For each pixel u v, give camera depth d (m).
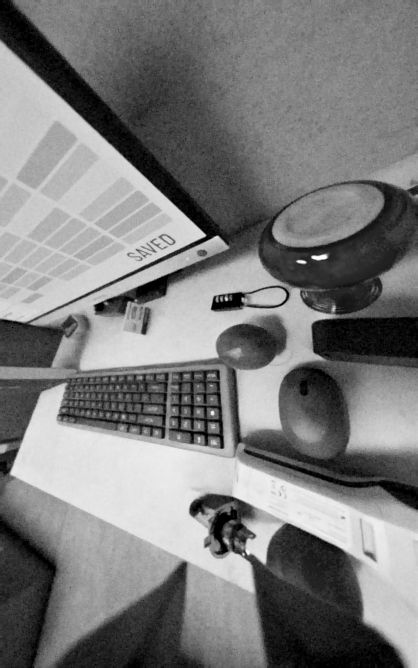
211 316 0.342
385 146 0.268
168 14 0.166
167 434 0.272
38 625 1.010
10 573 1.074
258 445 0.222
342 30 0.177
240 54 0.188
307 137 0.254
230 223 0.385
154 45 0.180
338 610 0.055
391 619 0.135
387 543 0.121
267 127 0.242
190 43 0.180
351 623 0.050
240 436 0.235
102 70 0.193
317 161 0.283
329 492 0.148
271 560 0.146
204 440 0.236
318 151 0.270
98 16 0.165
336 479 0.160
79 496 0.324
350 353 0.141
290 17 0.170
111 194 0.167
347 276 0.130
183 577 0.082
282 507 0.156
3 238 0.209
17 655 0.935
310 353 0.234
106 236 0.213
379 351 0.125
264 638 0.069
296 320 0.260
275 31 0.176
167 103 0.218
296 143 0.260
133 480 0.285
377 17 0.172
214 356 0.303
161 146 0.257
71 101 0.113
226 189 0.317
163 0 0.160
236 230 0.403
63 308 0.392
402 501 0.129
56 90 0.108
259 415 0.234
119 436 0.318
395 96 0.221
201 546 0.209
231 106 0.223
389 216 0.112
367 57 0.193
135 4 0.161
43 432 0.461
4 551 1.226
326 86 0.211
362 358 0.150
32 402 0.802
